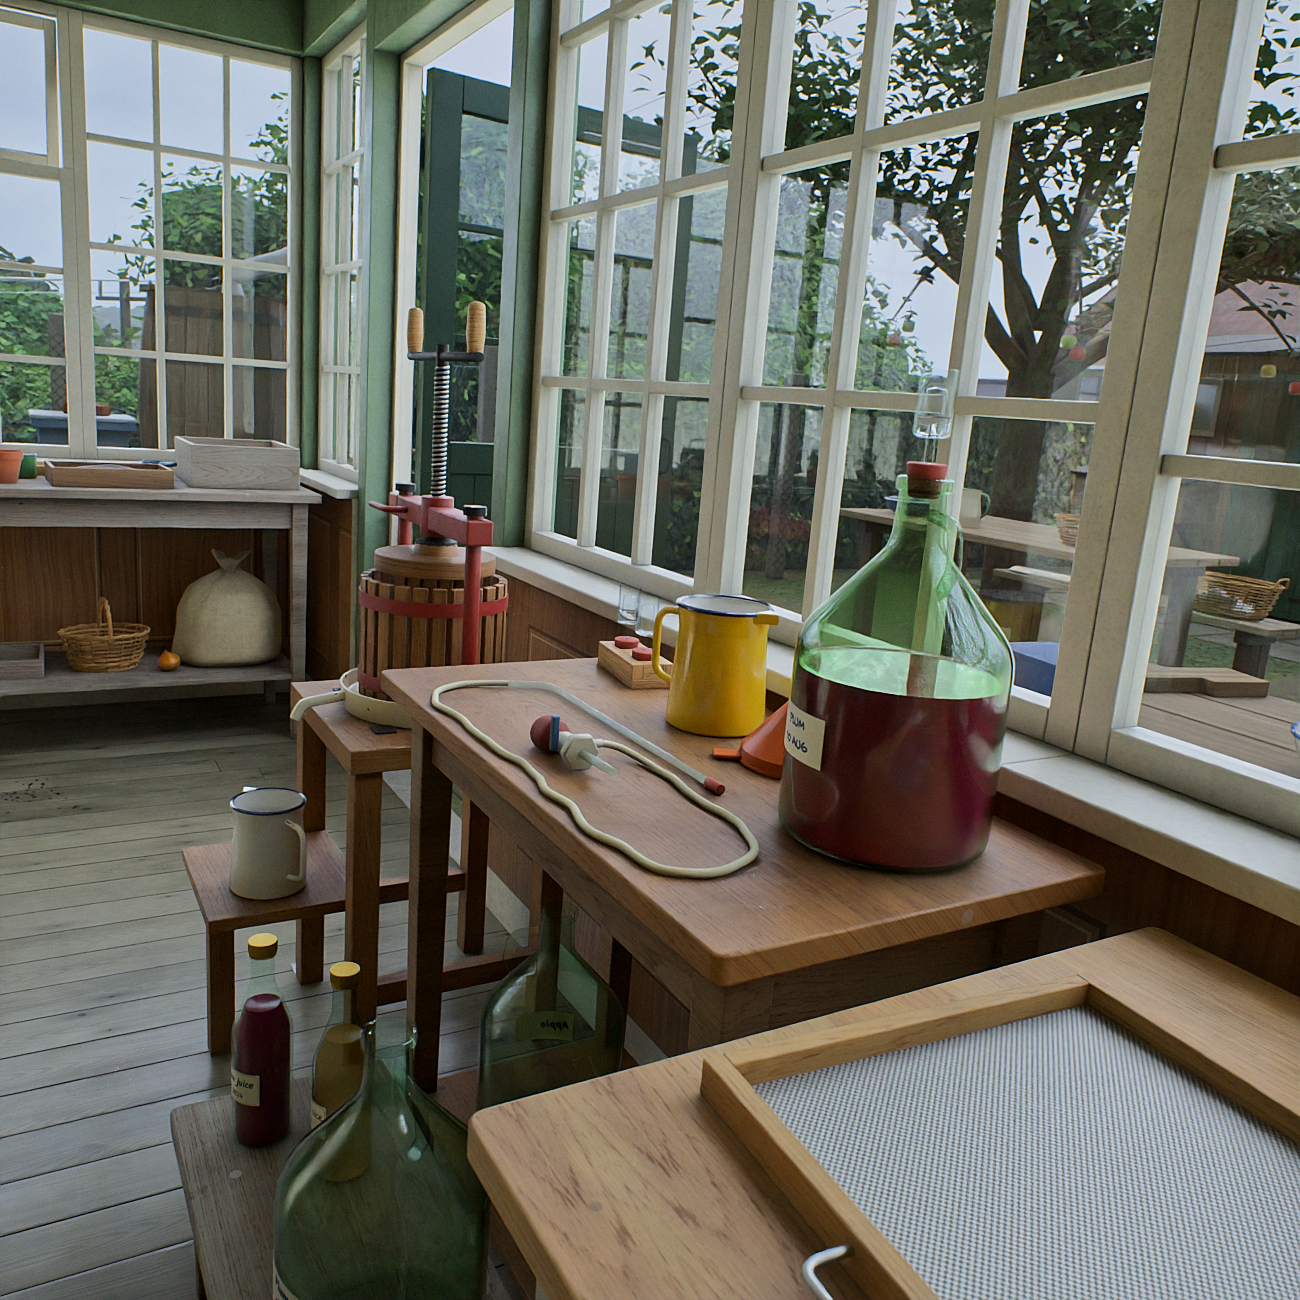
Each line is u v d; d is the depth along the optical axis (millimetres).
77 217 3471
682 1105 660
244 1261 1135
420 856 1488
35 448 3557
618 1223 562
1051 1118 666
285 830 1777
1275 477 975
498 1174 593
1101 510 1124
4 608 3559
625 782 1121
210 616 3466
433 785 1472
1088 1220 582
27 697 3653
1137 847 977
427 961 1531
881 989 950
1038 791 1069
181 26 3444
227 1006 1881
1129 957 893
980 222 1255
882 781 924
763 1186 597
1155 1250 564
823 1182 569
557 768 1147
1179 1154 642
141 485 3189
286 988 2117
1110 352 1107
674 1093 671
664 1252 545
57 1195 1551
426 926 1517
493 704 1361
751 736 1216
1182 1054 730
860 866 957
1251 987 859
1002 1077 704
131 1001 2034
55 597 3626
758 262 1640
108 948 2210
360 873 1753
